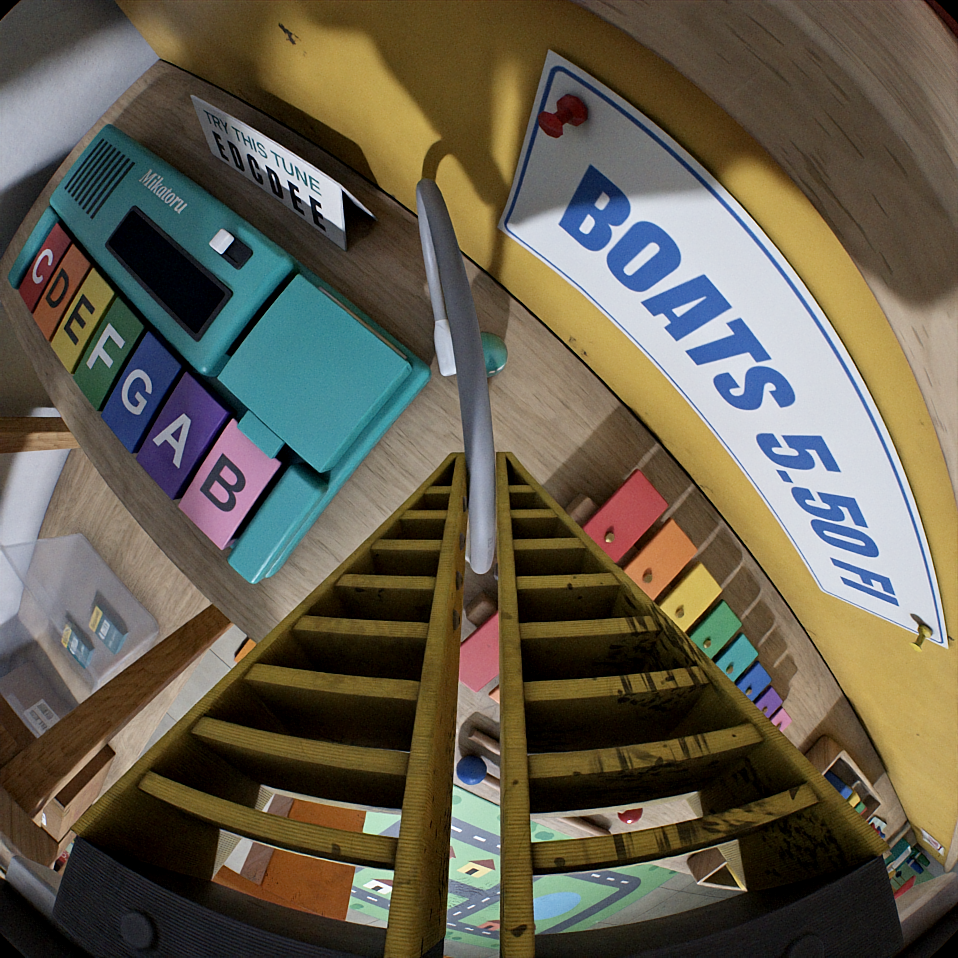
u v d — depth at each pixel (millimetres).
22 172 146
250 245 164
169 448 179
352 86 115
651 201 84
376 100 118
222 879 148
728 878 270
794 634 252
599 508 208
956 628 80
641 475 206
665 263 101
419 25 69
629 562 212
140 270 158
